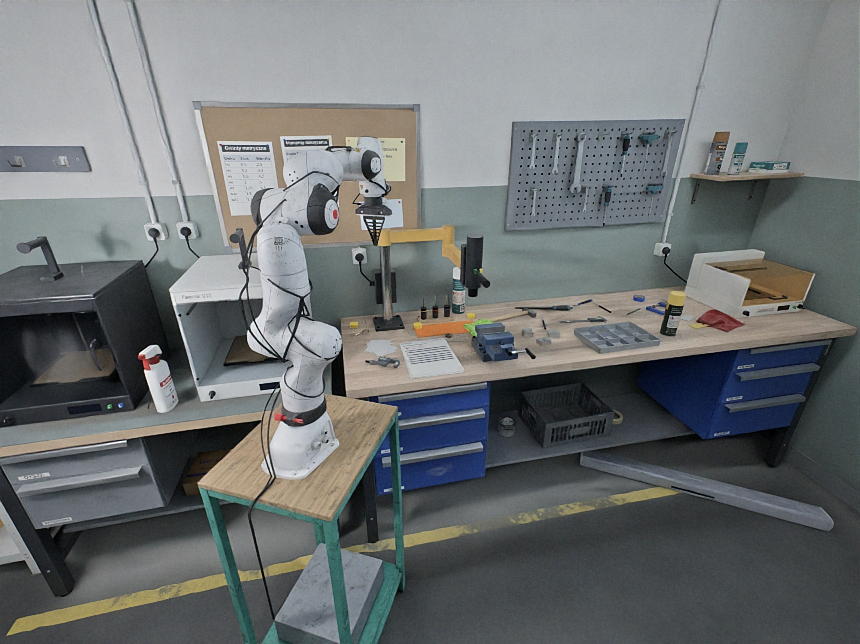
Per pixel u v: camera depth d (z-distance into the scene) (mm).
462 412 1744
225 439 2311
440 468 1858
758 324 2047
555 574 1830
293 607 1470
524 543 1963
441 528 2037
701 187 2314
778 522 2075
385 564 1714
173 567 1879
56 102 1585
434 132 1902
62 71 1554
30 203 1693
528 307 2240
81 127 1629
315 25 1653
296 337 1047
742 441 2595
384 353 1802
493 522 2066
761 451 2517
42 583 1831
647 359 1812
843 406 2152
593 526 2046
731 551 1934
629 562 1881
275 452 1123
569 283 2382
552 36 1850
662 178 2214
